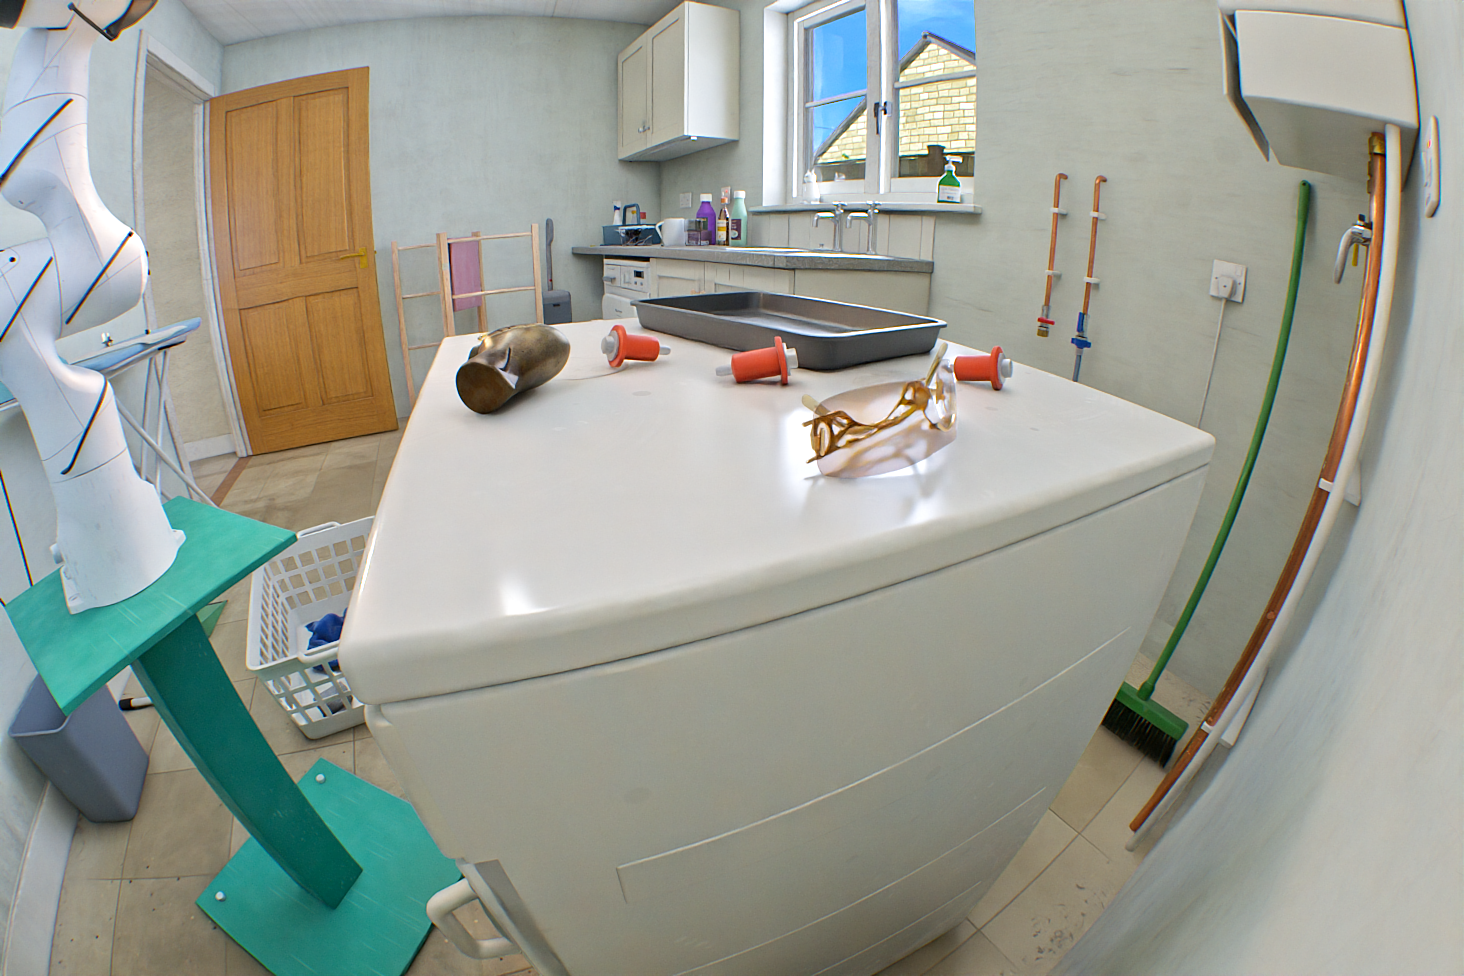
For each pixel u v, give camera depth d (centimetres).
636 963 29.1
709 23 216.1
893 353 49.6
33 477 71.4
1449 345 14.4
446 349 56.5
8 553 58.1
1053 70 109.9
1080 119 109.0
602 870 22.7
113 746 65.3
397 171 257.3
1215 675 102.1
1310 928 6.6
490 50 252.5
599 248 275.9
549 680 17.3
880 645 23.1
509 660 16.3
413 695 15.5
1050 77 111.6
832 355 44.3
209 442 249.8
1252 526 92.5
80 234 28.2
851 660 22.7
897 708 25.9
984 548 23.6
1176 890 28.7
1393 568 18.1
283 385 249.5
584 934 25.0
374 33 216.4
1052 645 31.3
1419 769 5.9
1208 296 93.8
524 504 23.3
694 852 24.5
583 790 19.8
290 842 57.4
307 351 249.5
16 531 58.9
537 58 266.9
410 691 15.3
